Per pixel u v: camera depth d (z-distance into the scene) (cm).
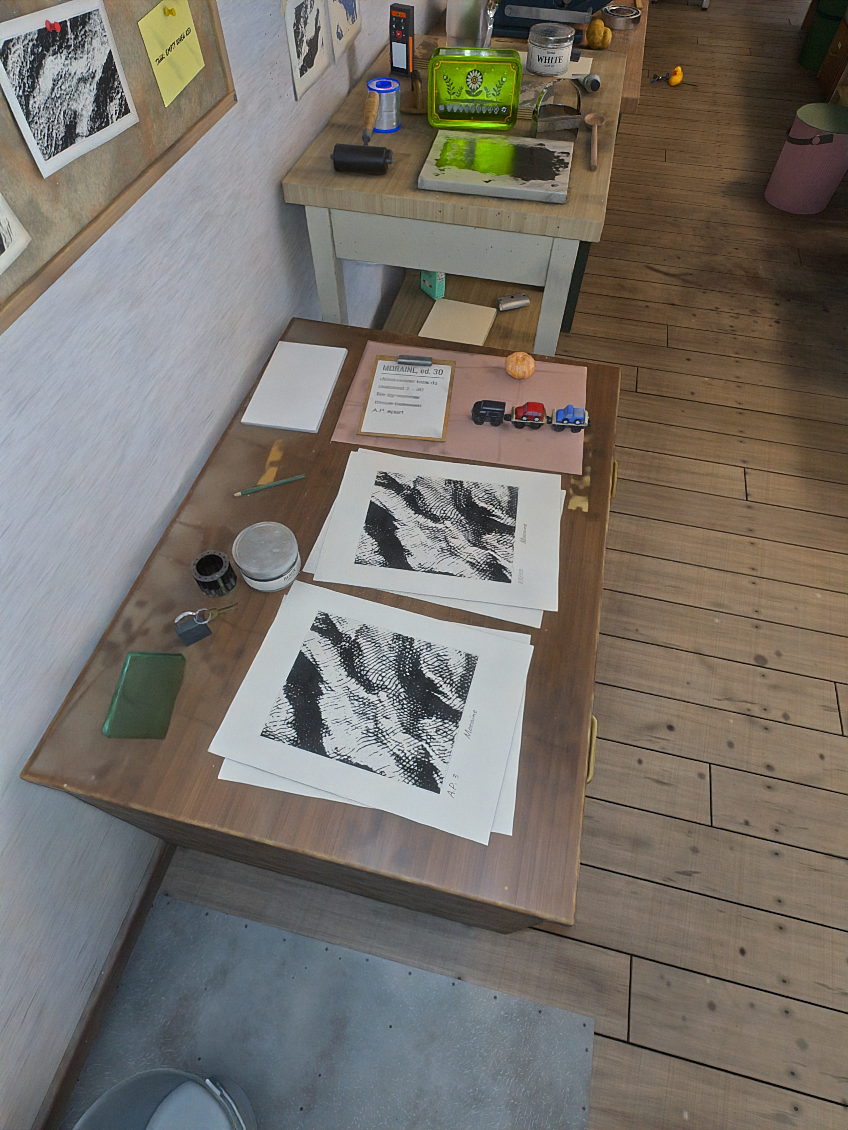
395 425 112.1
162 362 94.2
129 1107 96.6
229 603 91.7
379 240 124.9
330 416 114.5
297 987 115.8
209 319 104.8
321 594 92.3
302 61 118.6
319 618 89.9
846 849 130.0
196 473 110.7
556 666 86.2
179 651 87.2
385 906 123.5
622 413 205.4
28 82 60.7
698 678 151.8
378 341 127.3
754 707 147.7
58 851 92.8
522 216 110.9
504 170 114.9
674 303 240.9
